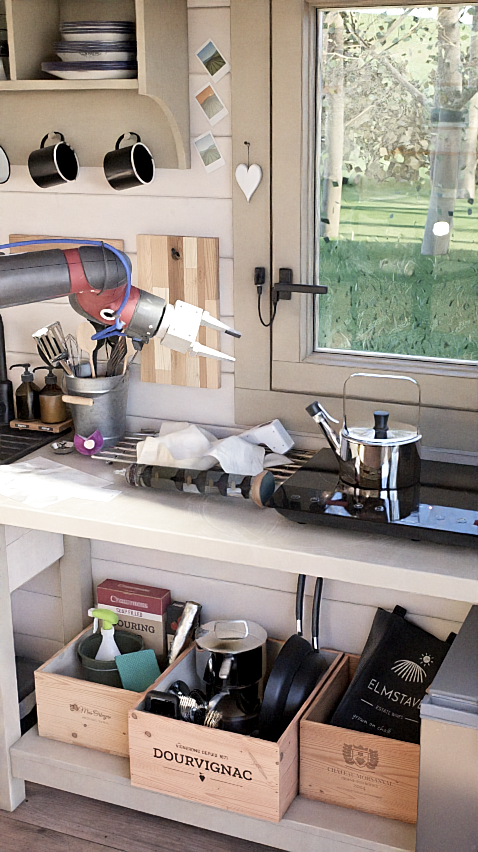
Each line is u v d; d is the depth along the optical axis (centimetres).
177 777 259.6
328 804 258.0
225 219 267.4
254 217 262.3
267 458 263.0
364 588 280.0
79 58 244.9
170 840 275.0
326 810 255.9
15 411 307.9
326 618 286.8
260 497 237.0
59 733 283.2
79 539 302.6
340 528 229.1
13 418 299.5
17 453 277.1
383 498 227.0
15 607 327.7
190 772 257.6
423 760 220.1
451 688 221.6
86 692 275.9
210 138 262.8
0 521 245.4
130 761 264.0
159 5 244.1
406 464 231.3
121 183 265.1
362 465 231.4
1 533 268.1
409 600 275.9
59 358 277.8
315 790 258.8
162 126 265.7
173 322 216.5
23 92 278.0
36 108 277.8
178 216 272.1
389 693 270.5
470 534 212.1
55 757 277.1
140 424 292.8
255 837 258.1
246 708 282.9
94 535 236.2
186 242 270.0
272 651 292.9
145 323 215.3
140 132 268.4
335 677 274.6
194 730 253.8
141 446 260.1
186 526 231.0
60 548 302.7
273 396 273.2
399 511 221.6
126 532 232.7
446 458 261.8
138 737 260.9
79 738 281.0
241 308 270.1
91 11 264.8
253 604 294.5
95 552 310.4
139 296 214.9
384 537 224.4
